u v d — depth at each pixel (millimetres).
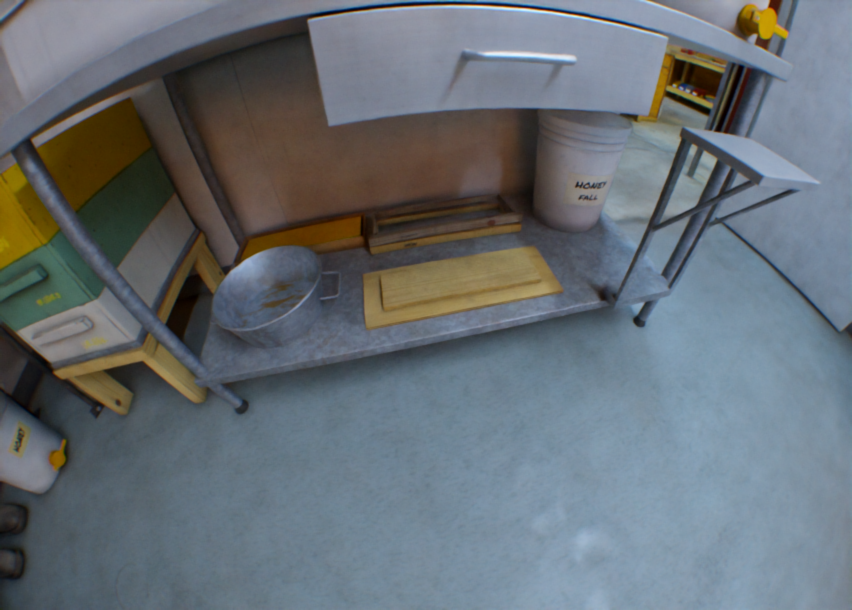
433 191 1117
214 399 816
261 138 796
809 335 967
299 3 221
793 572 452
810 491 581
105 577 416
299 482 683
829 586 391
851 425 684
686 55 3671
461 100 348
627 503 649
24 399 673
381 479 702
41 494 491
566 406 828
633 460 719
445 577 560
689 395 831
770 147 1083
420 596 532
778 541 517
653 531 598
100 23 170
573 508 652
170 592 450
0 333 398
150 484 619
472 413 820
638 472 697
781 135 1004
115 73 187
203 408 793
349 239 931
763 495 607
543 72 338
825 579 408
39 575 325
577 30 299
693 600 476
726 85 1382
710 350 937
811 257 1048
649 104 392
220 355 691
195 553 529
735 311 1057
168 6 205
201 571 504
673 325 1011
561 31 299
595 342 968
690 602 474
